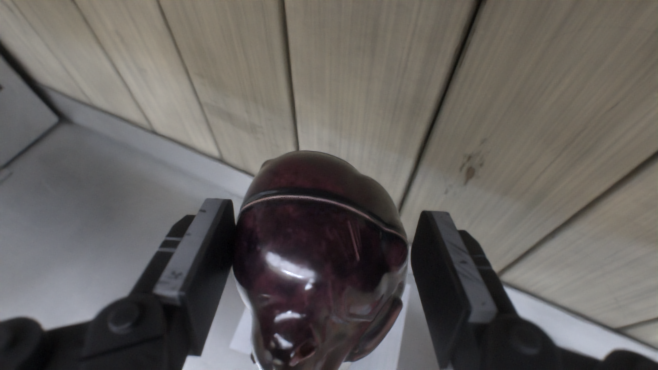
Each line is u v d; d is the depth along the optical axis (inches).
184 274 2.82
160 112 15.61
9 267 16.43
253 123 12.69
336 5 7.52
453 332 2.88
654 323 11.02
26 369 2.14
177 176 19.31
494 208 10.19
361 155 11.26
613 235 8.91
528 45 6.31
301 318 3.39
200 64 11.38
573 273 10.88
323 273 3.39
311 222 3.50
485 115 7.87
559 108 6.95
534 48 6.30
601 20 5.52
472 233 11.69
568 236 9.70
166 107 14.96
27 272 16.28
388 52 7.83
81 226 17.61
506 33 6.32
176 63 12.01
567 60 6.20
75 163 19.87
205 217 3.49
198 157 16.87
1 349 2.11
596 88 6.34
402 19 7.08
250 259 3.49
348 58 8.47
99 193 18.72
